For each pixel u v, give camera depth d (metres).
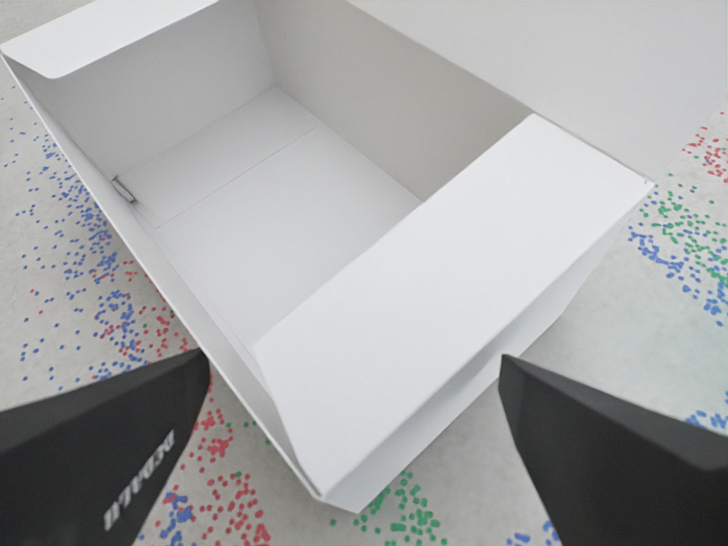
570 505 0.079
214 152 0.236
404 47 0.152
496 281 0.100
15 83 0.286
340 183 0.219
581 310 0.177
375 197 0.212
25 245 0.217
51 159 0.246
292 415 0.089
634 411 0.072
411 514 0.146
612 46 0.110
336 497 0.091
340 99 0.210
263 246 0.203
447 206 0.112
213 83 0.233
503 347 0.116
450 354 0.092
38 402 0.069
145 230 0.209
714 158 0.210
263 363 0.095
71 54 0.159
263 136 0.239
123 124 0.216
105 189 0.171
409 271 0.103
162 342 0.185
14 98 0.278
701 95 0.100
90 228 0.219
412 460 0.151
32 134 0.259
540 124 0.123
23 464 0.056
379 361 0.093
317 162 0.227
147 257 0.134
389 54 0.161
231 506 0.151
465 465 0.152
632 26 0.106
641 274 0.183
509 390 0.103
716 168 0.207
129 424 0.076
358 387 0.090
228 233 0.209
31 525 0.058
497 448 0.154
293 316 0.100
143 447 0.081
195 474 0.157
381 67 0.169
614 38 0.109
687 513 0.056
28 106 0.272
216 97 0.240
